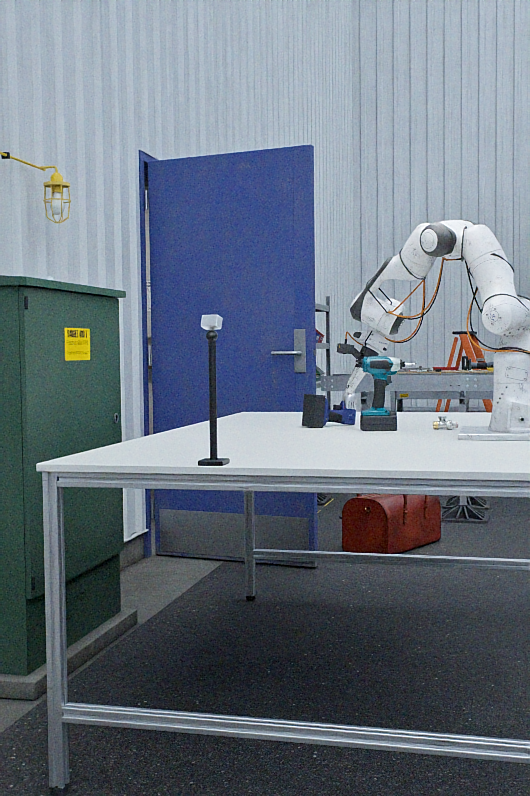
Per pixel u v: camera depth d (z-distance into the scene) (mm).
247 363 4801
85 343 3414
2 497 3031
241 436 2959
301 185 4638
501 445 2589
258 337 4770
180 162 4893
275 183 4691
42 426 3098
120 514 3725
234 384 4836
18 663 3048
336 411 3298
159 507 5048
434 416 3713
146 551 5028
